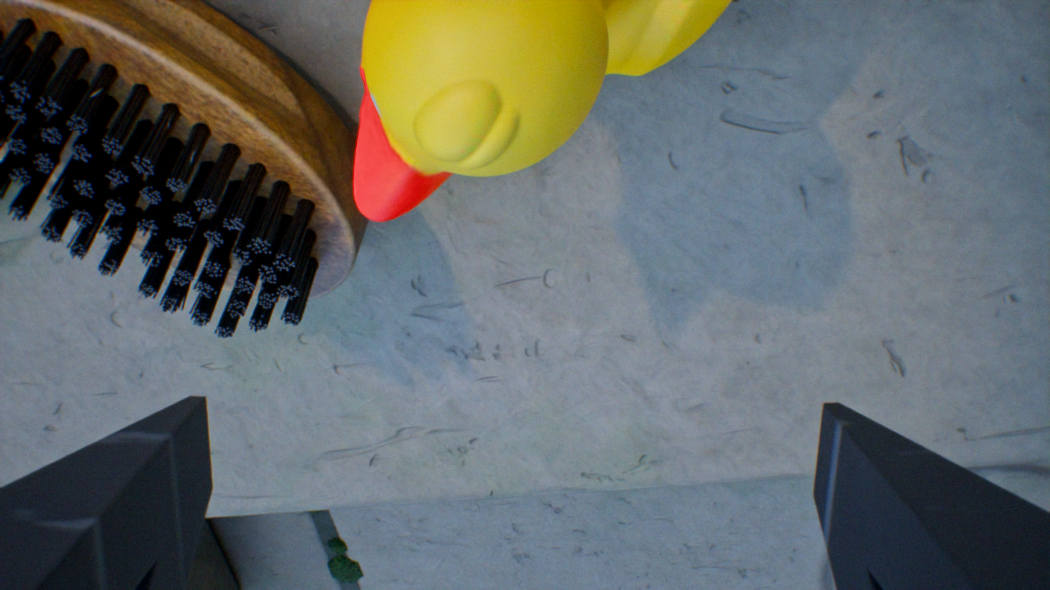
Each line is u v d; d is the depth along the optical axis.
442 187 0.402
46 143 0.360
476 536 1.264
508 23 0.283
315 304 0.428
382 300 0.424
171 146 0.368
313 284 0.389
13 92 0.359
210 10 0.376
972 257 0.390
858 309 0.403
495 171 0.297
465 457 0.450
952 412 0.416
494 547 1.267
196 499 0.167
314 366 0.440
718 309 0.409
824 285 0.401
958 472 0.151
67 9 0.354
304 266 0.372
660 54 0.327
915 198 0.383
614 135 0.386
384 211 0.313
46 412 0.465
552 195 0.398
